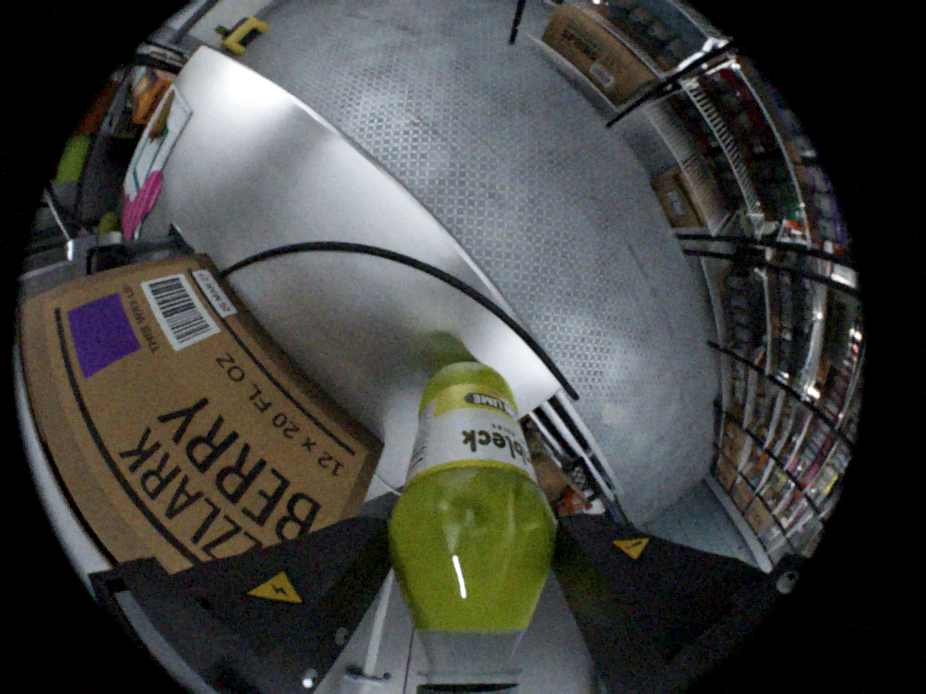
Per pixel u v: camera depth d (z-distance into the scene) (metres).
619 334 1.034
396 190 0.164
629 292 0.957
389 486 0.276
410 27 0.507
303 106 0.133
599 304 0.995
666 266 0.879
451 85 0.686
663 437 1.244
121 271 0.077
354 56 0.599
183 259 0.152
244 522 0.092
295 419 0.180
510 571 0.051
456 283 0.180
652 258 0.880
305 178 0.161
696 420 1.182
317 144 0.149
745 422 0.767
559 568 0.057
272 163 0.154
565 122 0.705
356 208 0.171
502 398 0.146
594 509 0.909
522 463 0.096
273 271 0.192
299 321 0.208
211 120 0.122
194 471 0.085
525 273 0.984
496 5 0.371
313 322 0.207
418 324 0.201
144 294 0.099
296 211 0.172
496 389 0.153
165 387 0.094
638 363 1.075
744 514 0.647
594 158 0.754
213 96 0.104
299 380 0.213
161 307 0.113
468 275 0.184
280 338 0.216
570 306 1.014
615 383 1.126
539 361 0.204
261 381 0.174
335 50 0.566
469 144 0.804
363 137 0.807
